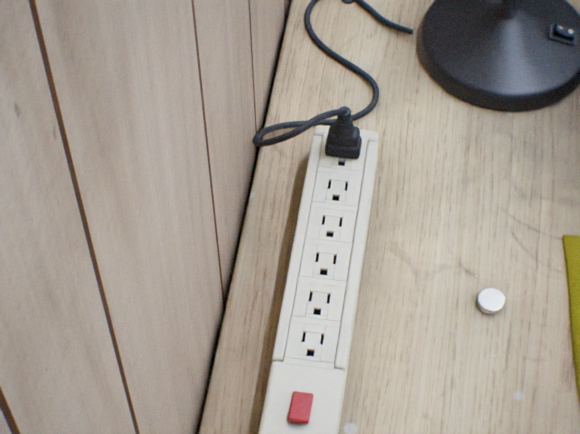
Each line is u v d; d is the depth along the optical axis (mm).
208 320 874
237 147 917
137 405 664
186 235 752
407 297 912
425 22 1053
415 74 1043
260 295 916
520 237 941
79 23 474
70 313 510
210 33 754
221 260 902
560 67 1016
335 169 941
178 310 754
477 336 891
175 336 753
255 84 973
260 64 988
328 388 831
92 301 544
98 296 554
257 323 902
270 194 971
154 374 701
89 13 486
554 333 891
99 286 558
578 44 1032
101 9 503
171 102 663
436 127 1008
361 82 1039
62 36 454
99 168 530
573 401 858
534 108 1013
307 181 935
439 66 1024
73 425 534
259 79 992
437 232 946
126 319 615
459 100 1024
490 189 969
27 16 412
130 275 613
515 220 951
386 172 981
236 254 976
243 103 921
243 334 897
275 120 1016
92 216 528
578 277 915
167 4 625
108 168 546
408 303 909
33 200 443
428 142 998
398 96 1028
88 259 529
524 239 940
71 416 529
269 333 897
